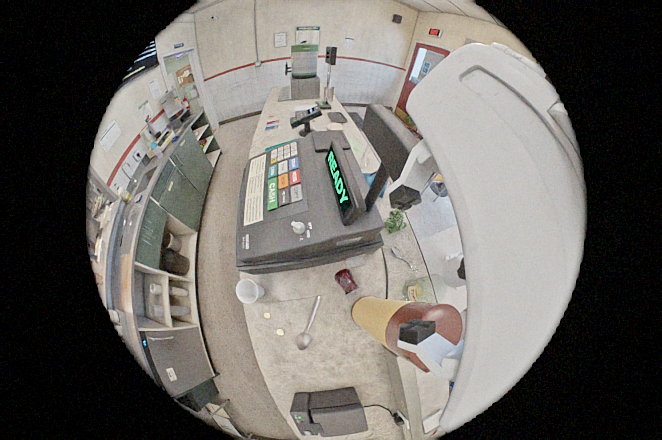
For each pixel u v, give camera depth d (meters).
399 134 0.158
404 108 2.822
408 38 1.505
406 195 0.086
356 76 2.428
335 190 0.340
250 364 0.748
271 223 0.342
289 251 0.315
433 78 0.052
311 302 0.399
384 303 0.249
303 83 0.948
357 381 0.262
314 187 0.368
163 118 0.810
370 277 0.452
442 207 1.833
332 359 0.307
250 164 0.460
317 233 0.314
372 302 0.303
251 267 0.337
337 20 1.204
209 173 1.580
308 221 0.330
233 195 1.631
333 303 0.403
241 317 0.997
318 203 0.345
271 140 0.749
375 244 0.401
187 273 0.982
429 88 0.057
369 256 0.487
